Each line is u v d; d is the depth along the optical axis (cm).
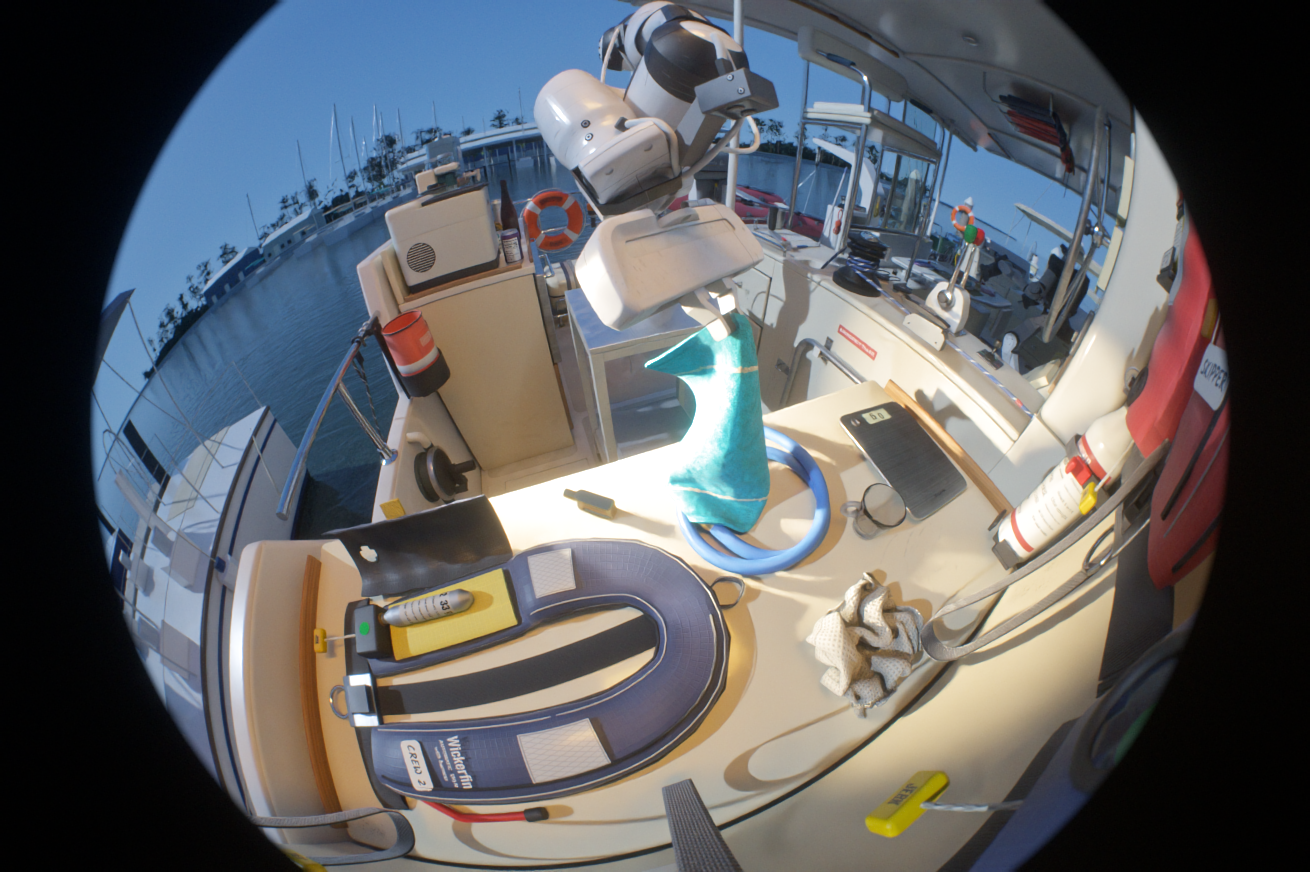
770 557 35.8
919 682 24.0
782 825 13.1
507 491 143.5
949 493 40.1
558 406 143.5
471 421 129.7
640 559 34.9
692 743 23.2
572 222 239.3
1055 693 5.9
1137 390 6.7
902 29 56.2
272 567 23.2
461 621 29.2
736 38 67.2
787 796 20.0
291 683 16.5
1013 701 9.4
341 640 25.4
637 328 80.3
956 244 483.7
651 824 16.7
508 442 145.5
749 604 33.6
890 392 58.4
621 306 21.5
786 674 27.7
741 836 13.5
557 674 27.8
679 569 34.5
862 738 21.2
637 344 78.3
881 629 26.7
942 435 48.4
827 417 54.4
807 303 95.4
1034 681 9.0
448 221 78.3
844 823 9.7
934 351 61.3
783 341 112.7
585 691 26.9
